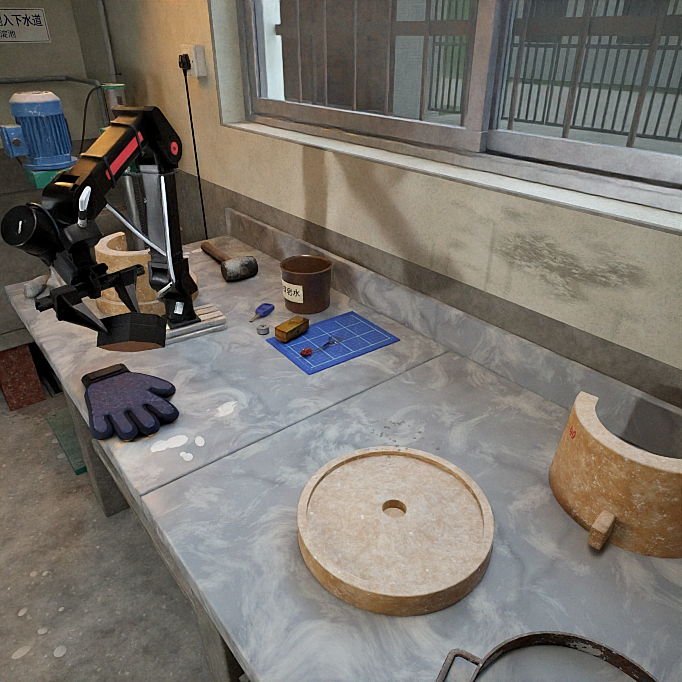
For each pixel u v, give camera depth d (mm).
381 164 1199
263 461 880
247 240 1759
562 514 779
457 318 1135
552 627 632
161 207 1013
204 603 685
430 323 1204
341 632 629
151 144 1039
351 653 608
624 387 894
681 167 858
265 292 1447
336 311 1346
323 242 1464
